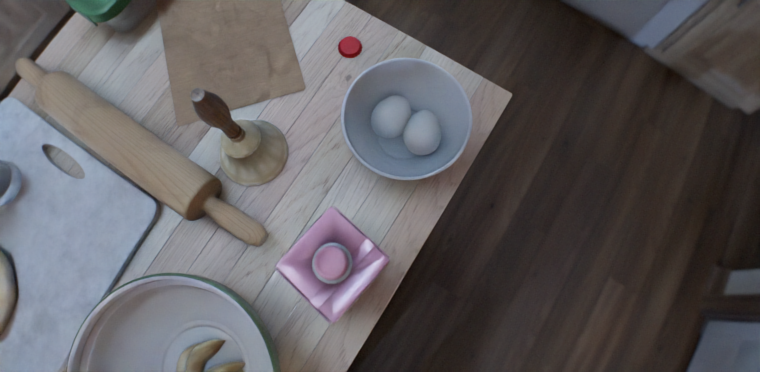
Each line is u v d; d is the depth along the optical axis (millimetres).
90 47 510
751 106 1306
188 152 474
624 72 1516
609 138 1449
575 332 1284
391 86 465
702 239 1357
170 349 411
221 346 412
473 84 496
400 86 467
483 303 1309
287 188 464
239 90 492
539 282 1325
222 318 407
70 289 423
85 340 341
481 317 1298
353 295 313
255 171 449
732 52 1192
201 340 413
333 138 479
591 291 1316
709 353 1182
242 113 486
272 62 502
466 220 1375
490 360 1265
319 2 525
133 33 515
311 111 487
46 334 411
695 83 1504
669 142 1447
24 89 496
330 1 525
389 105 436
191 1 525
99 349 356
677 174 1416
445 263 1340
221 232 451
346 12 521
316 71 500
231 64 501
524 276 1330
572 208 1385
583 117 1469
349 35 512
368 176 467
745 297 1111
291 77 496
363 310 431
